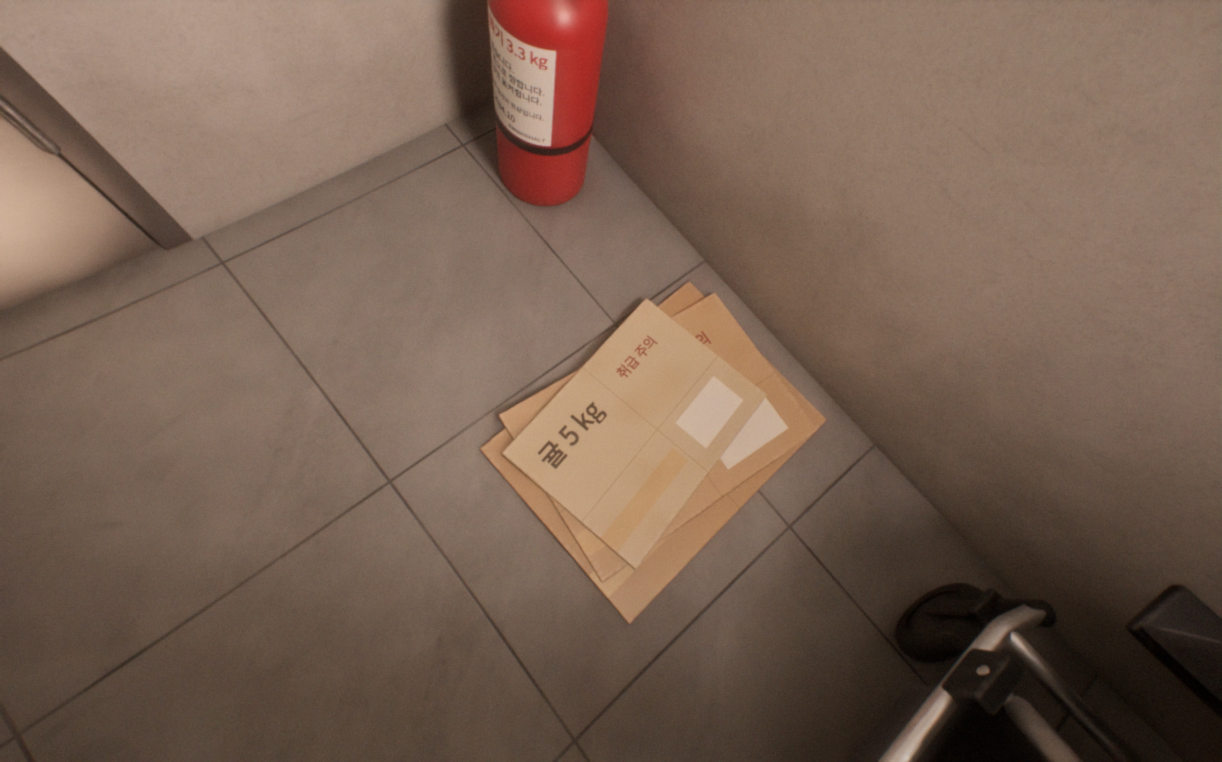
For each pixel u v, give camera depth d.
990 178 0.559
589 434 0.826
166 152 0.740
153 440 0.764
